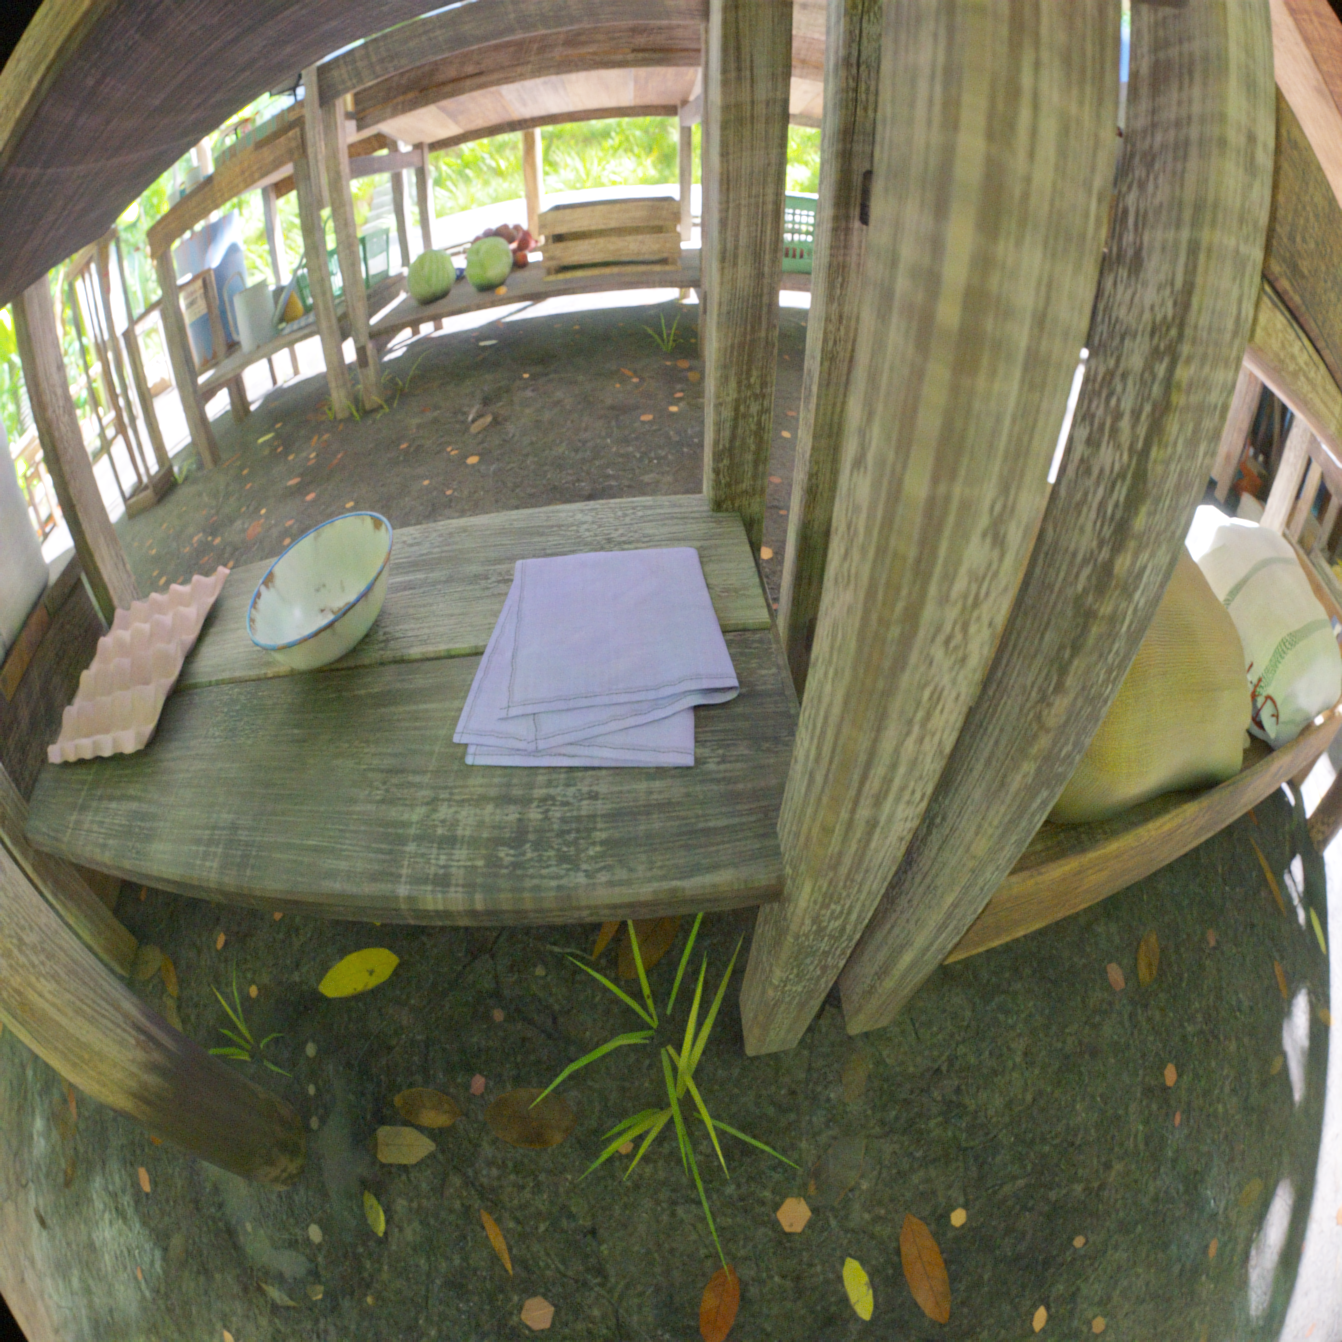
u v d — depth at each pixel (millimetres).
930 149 83
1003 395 104
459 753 314
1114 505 138
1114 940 449
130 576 431
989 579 138
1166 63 53
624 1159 369
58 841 220
